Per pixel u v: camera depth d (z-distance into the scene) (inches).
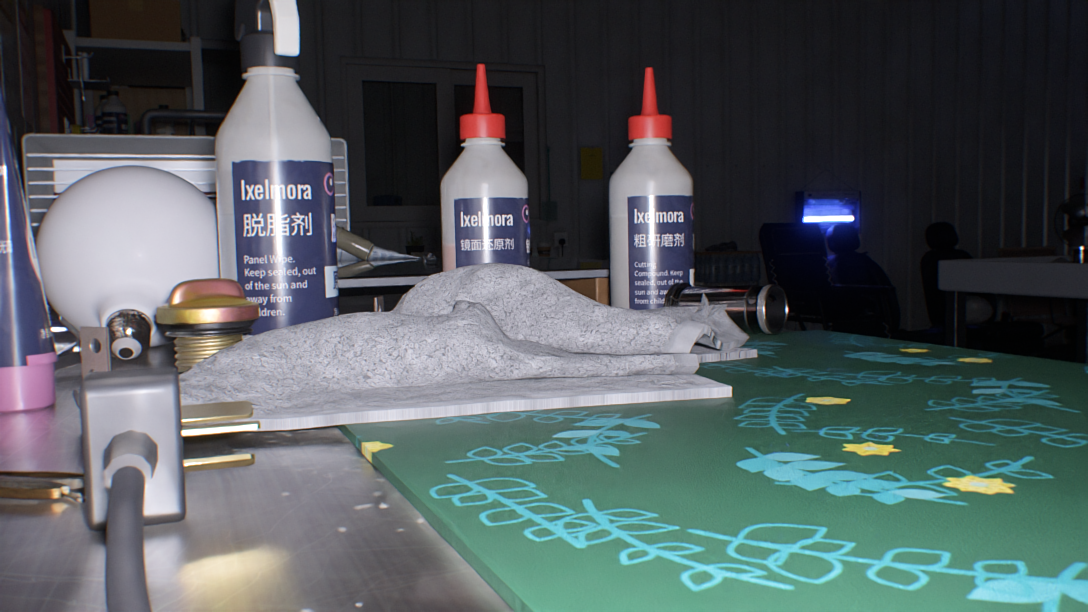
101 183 24.60
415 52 228.06
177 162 54.77
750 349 20.23
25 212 16.64
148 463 8.66
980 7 288.65
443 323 16.52
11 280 16.30
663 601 6.92
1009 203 297.54
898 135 280.64
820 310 225.41
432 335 16.17
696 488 9.96
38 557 8.76
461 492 10.02
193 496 10.76
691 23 254.03
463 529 8.74
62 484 10.86
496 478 10.56
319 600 7.55
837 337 23.61
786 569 7.52
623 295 26.88
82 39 133.73
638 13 248.03
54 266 24.16
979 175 292.25
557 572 7.57
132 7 137.31
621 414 14.15
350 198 225.25
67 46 125.02
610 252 27.49
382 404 14.48
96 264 23.86
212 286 20.47
